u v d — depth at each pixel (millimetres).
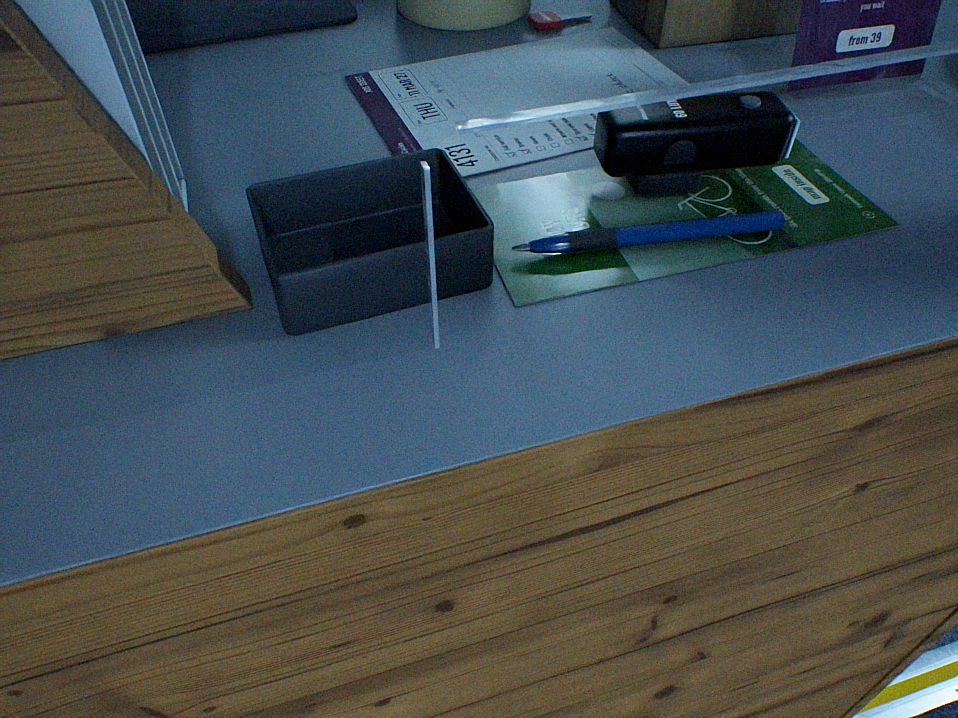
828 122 454
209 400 300
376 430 289
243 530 262
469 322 331
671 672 610
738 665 659
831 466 420
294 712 431
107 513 263
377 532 322
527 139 440
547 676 523
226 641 348
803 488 429
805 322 330
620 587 449
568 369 311
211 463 278
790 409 323
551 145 435
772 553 488
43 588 251
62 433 289
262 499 267
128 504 266
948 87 486
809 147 434
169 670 351
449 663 451
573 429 288
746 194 399
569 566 406
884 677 901
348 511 274
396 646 410
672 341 322
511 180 411
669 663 591
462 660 454
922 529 549
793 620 613
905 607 696
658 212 388
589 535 387
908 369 330
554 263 358
